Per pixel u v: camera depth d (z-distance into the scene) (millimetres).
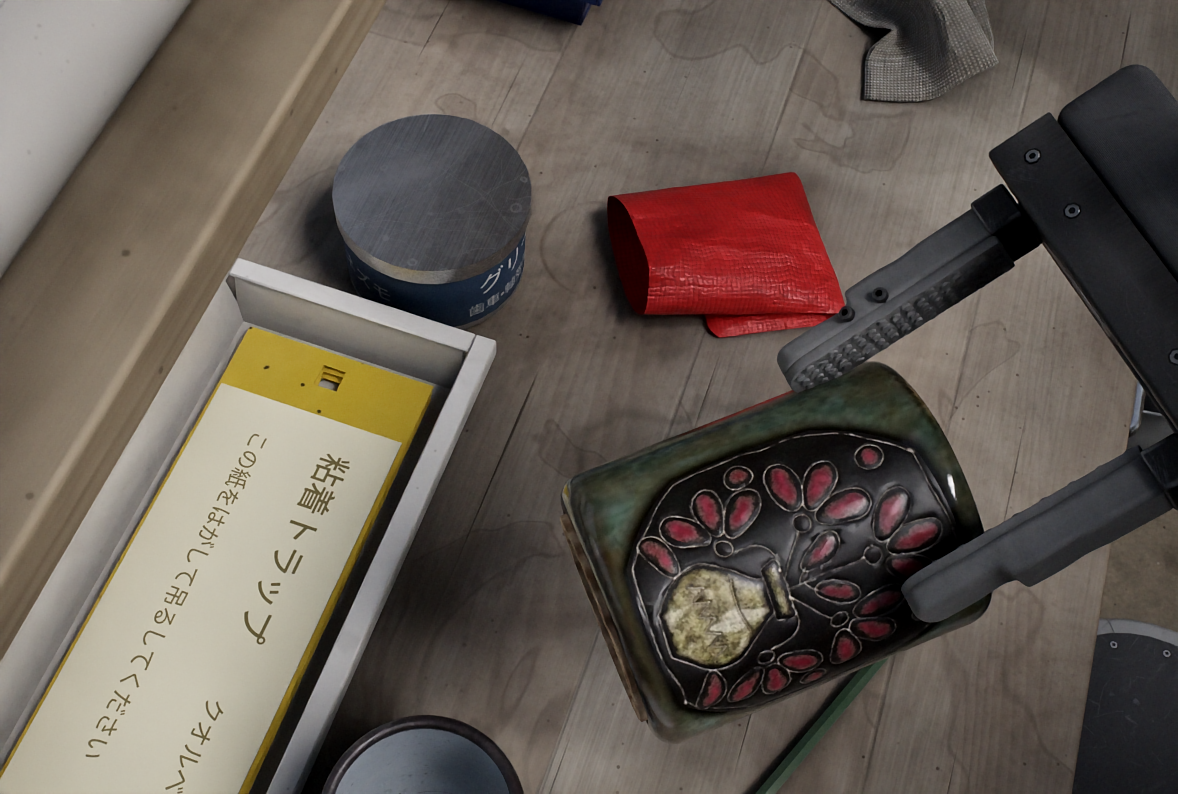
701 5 855
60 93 248
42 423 251
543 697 632
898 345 740
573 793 611
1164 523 1657
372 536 663
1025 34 860
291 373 694
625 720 629
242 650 620
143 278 268
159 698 607
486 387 710
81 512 258
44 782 586
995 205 398
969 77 811
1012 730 638
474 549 665
